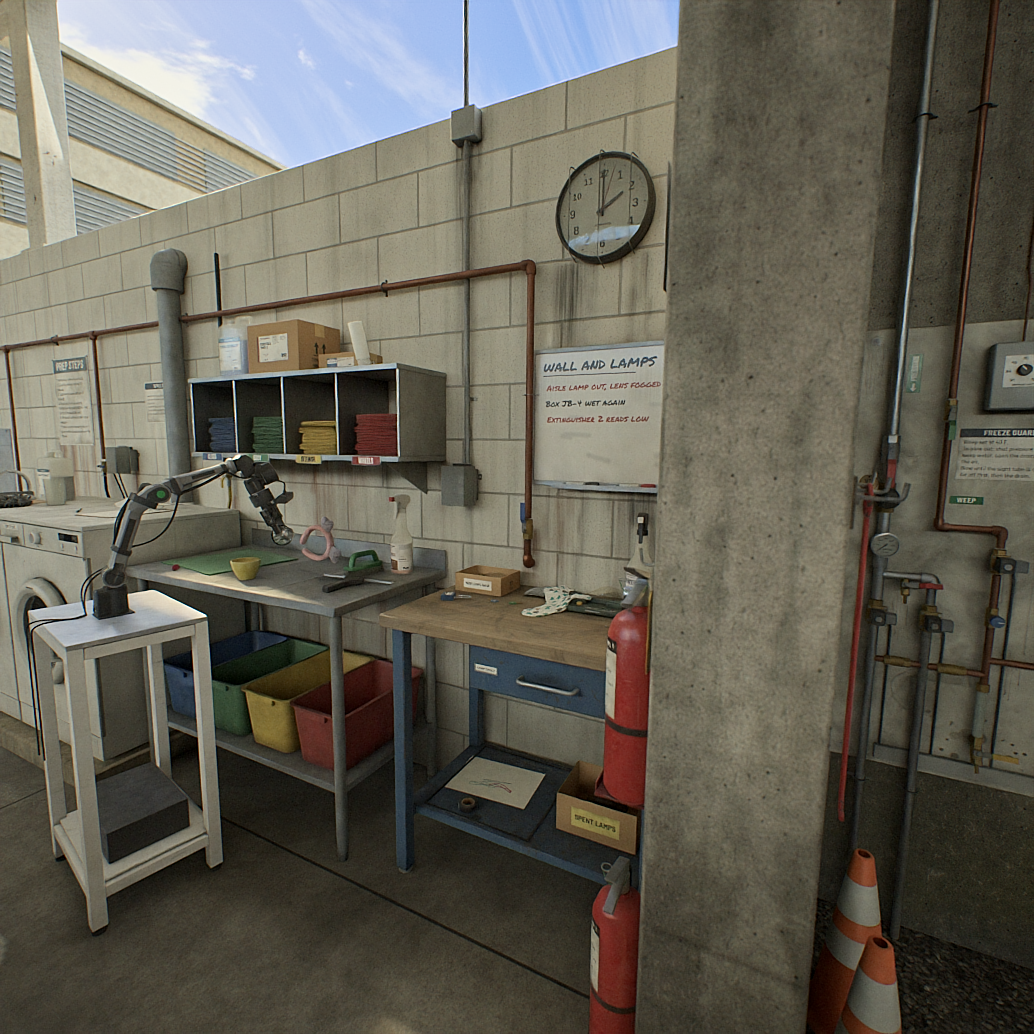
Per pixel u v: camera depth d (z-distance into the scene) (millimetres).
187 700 2271
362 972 1468
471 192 2009
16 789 2228
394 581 1975
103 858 1663
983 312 1389
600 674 1399
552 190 1869
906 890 1606
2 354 3774
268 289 2537
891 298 1472
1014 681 1430
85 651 1487
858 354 688
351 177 2251
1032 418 1359
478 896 1720
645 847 894
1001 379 1341
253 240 2548
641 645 1065
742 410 755
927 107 1353
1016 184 1335
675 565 820
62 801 1833
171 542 2410
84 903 1680
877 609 1487
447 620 1644
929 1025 1347
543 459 1978
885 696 1567
